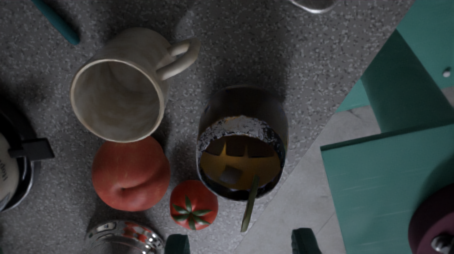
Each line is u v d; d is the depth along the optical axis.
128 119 0.447
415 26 1.336
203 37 0.463
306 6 0.435
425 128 0.555
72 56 0.484
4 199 0.507
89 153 0.543
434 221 0.568
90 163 0.550
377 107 0.905
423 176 0.587
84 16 0.461
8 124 0.515
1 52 0.488
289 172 0.534
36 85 0.504
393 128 0.804
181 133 0.520
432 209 0.582
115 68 0.480
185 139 0.523
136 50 0.403
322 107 0.490
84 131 0.529
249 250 1.834
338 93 0.481
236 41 0.462
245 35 0.458
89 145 0.538
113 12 0.457
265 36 0.457
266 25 0.451
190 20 0.455
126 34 0.436
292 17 0.446
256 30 0.455
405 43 1.072
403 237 0.638
